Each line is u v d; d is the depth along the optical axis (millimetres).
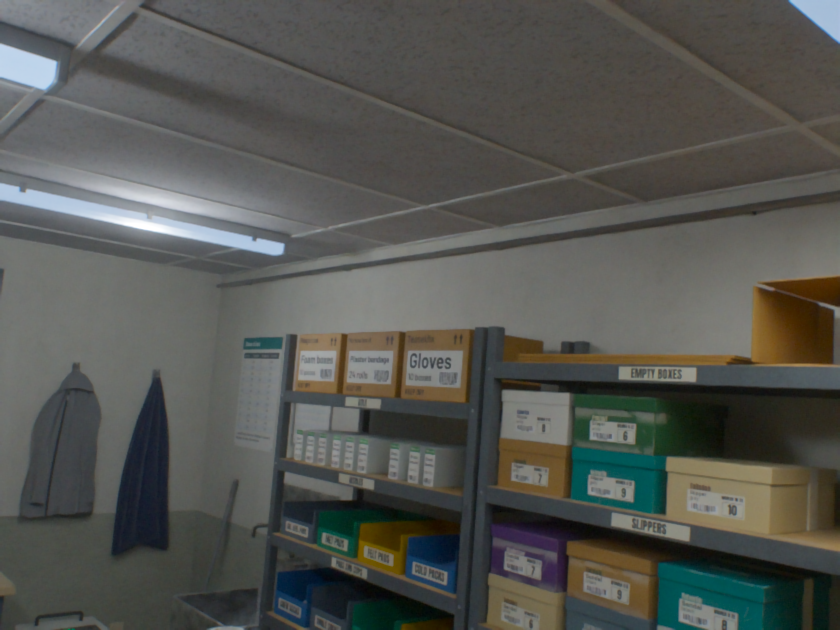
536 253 2696
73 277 4042
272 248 3213
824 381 1489
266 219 2991
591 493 1898
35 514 3846
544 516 2525
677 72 1467
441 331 2401
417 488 2349
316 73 1597
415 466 2438
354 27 1386
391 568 2434
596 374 1898
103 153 2279
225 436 4293
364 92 1674
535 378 2046
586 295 2507
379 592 2928
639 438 1813
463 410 2239
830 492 1768
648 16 1271
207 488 4380
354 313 3491
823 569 1449
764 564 1813
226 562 4106
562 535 2022
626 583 1799
